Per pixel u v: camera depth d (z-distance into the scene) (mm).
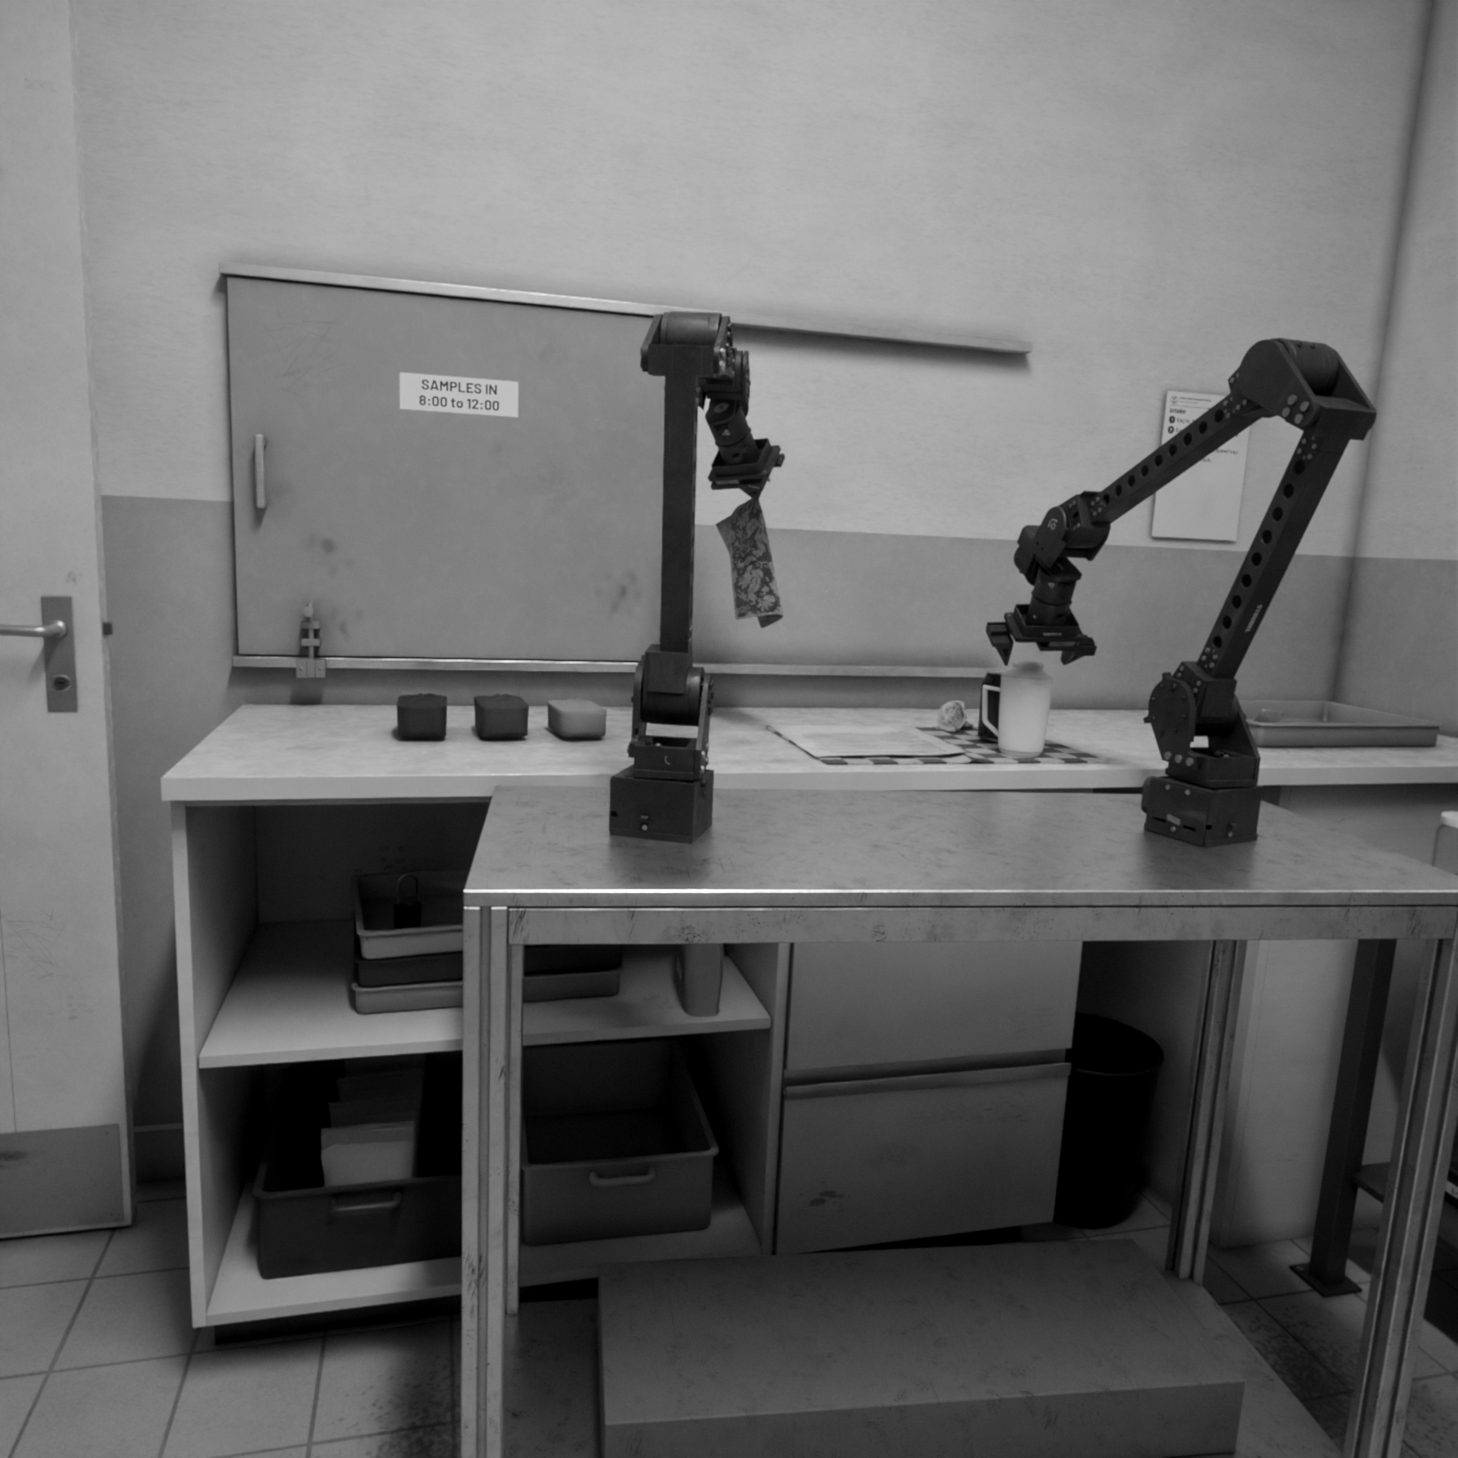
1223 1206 1976
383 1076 1843
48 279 1626
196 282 1813
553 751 1641
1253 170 2246
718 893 1043
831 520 2155
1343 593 2484
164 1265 1818
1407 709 2337
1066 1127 1998
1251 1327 1788
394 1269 1657
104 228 1767
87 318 1661
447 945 1651
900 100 2045
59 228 1618
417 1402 1557
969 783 1648
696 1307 1409
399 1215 1652
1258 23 2193
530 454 1960
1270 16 2196
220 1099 1648
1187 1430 1327
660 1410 1240
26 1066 1814
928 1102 1768
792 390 2091
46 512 1679
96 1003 1824
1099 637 2349
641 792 1204
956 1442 1285
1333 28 2235
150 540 1864
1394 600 2369
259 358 1825
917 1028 1739
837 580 2180
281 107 1799
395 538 1928
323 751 1566
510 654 2014
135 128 1754
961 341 2113
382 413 1887
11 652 1701
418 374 1890
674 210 1980
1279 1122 1971
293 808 1980
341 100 1818
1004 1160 1826
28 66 1575
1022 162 2123
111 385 1809
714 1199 1870
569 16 1881
